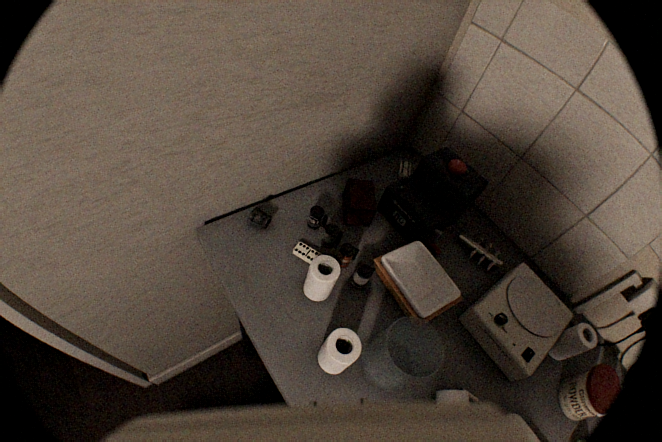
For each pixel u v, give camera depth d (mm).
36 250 370
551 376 449
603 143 411
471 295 521
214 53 329
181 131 381
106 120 312
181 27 287
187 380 1090
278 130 481
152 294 622
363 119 590
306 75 430
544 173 509
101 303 541
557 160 482
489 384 431
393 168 690
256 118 437
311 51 402
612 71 358
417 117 706
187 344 955
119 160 358
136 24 260
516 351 417
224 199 532
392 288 470
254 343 428
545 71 443
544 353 421
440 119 650
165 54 298
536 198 539
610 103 380
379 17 419
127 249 480
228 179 500
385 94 569
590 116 413
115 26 250
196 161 433
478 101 562
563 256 531
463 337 472
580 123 429
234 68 358
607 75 367
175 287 655
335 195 611
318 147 575
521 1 424
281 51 377
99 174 354
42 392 941
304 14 354
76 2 212
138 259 515
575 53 393
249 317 439
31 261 376
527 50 452
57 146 297
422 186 559
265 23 336
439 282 486
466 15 514
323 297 458
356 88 511
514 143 536
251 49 351
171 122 363
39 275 402
